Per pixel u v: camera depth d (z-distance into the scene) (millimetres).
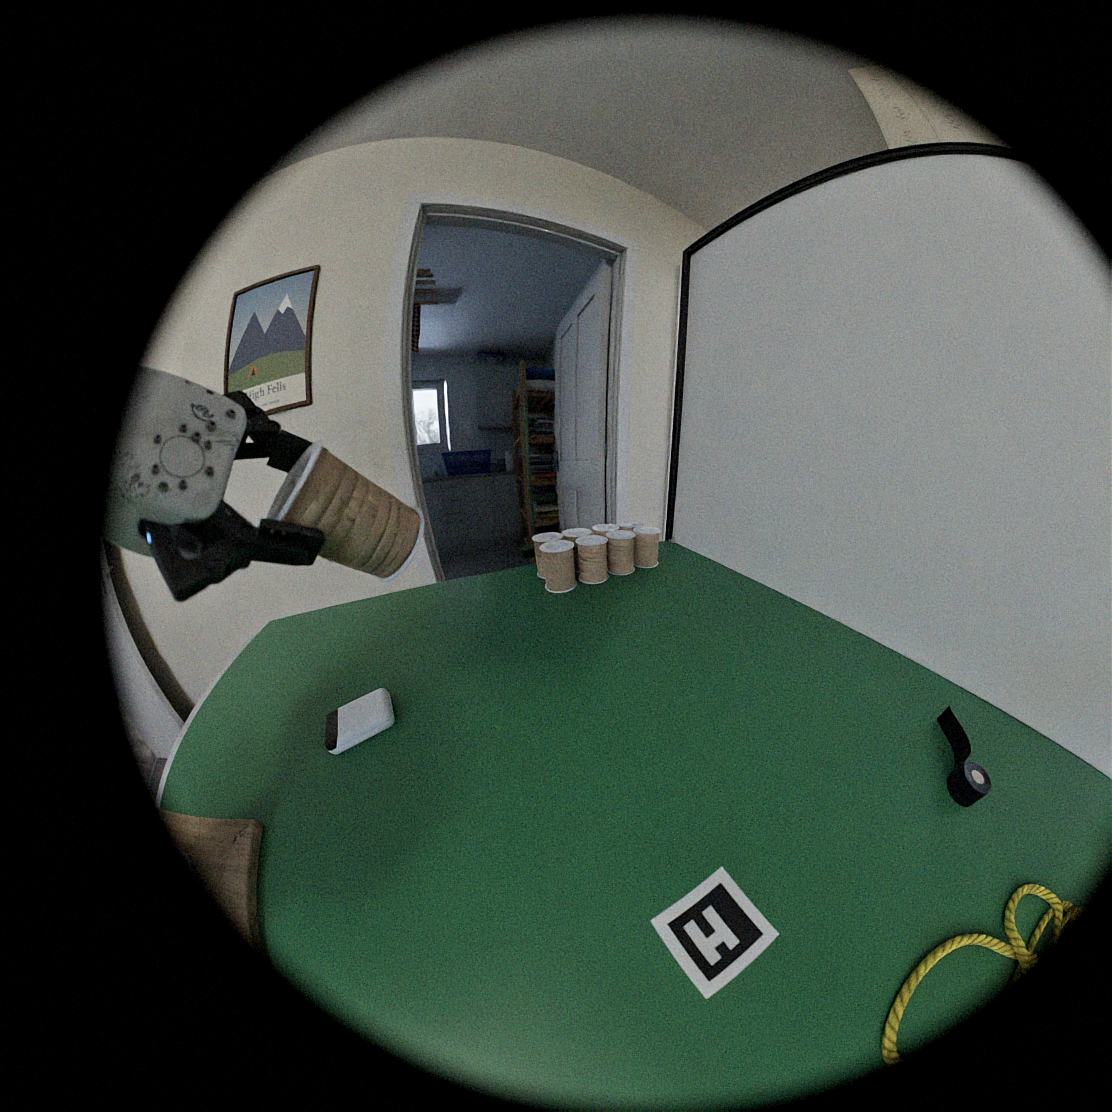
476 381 2086
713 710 275
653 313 854
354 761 140
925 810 125
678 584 582
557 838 142
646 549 641
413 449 631
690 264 504
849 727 236
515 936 69
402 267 326
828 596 465
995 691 202
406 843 101
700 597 531
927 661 306
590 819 160
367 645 290
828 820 148
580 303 968
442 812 136
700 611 480
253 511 307
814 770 196
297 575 464
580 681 307
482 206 333
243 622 320
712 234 395
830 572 454
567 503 1672
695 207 606
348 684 217
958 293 130
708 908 99
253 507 304
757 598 536
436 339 1591
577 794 179
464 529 2422
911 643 331
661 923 91
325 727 141
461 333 1616
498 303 1312
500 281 1068
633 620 443
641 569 651
